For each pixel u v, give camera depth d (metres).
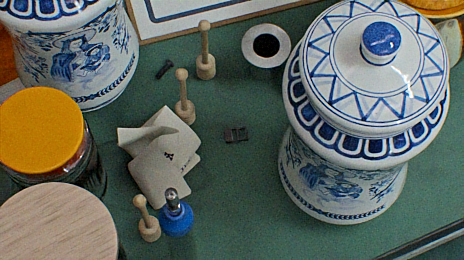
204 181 0.942
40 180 0.797
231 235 0.922
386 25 0.672
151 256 0.913
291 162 0.859
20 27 0.771
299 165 0.840
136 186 0.940
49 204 0.714
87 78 0.890
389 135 0.711
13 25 0.772
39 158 0.784
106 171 0.945
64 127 0.795
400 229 0.926
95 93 0.916
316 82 0.692
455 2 0.816
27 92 0.807
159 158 0.894
